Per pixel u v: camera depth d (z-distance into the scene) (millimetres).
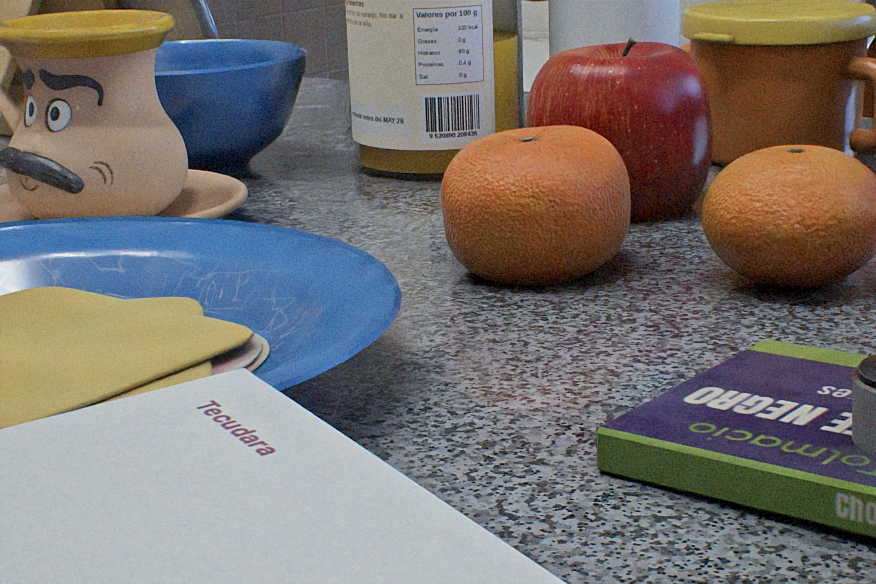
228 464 301
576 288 493
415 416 388
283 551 271
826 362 381
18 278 486
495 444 368
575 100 563
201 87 640
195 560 268
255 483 294
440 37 637
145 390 383
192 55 739
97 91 551
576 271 493
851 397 356
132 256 489
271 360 418
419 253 542
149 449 306
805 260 463
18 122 593
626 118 558
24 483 292
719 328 449
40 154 552
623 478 346
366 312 403
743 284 491
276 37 2301
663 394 365
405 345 443
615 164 495
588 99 561
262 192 647
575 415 385
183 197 608
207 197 603
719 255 483
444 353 435
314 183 661
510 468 354
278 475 298
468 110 648
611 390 401
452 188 495
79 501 286
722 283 493
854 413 327
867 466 316
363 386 411
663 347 434
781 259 464
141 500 287
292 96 681
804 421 343
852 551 307
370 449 368
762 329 446
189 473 297
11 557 267
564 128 505
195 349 406
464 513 331
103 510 283
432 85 643
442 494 341
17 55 551
